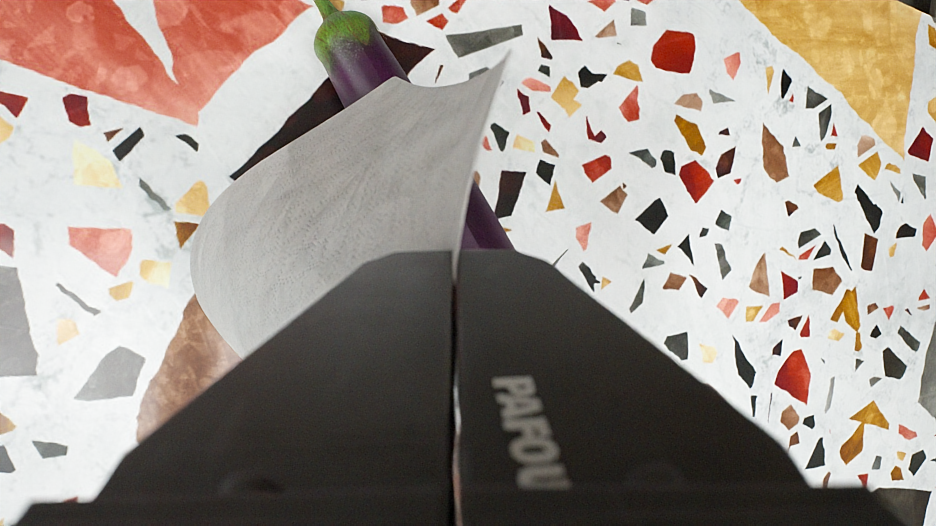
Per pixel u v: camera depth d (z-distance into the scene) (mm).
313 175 252
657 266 440
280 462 72
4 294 320
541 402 82
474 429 77
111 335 336
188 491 68
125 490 68
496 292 110
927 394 531
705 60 443
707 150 448
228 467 71
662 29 431
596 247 424
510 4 396
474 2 389
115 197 334
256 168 293
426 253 125
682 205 443
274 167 283
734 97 453
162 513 56
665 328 444
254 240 249
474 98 152
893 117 502
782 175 470
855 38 485
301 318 103
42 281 325
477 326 99
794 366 483
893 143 503
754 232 464
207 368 352
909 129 508
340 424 78
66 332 330
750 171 460
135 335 340
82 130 327
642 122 430
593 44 416
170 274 344
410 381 86
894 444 521
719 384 461
